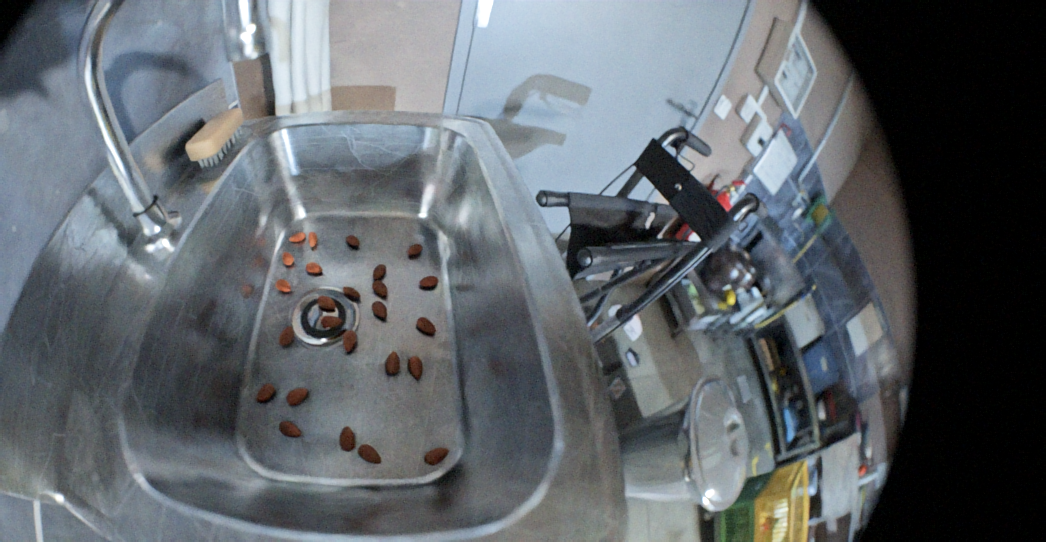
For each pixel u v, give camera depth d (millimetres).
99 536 61
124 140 91
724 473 386
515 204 213
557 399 131
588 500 102
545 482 109
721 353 1262
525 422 153
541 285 169
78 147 72
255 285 277
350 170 324
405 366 270
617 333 1238
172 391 141
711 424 473
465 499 146
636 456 709
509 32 466
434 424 243
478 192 249
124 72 83
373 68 554
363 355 271
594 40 438
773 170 541
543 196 342
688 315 1202
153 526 66
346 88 595
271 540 81
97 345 105
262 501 123
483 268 233
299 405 236
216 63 202
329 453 217
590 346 147
